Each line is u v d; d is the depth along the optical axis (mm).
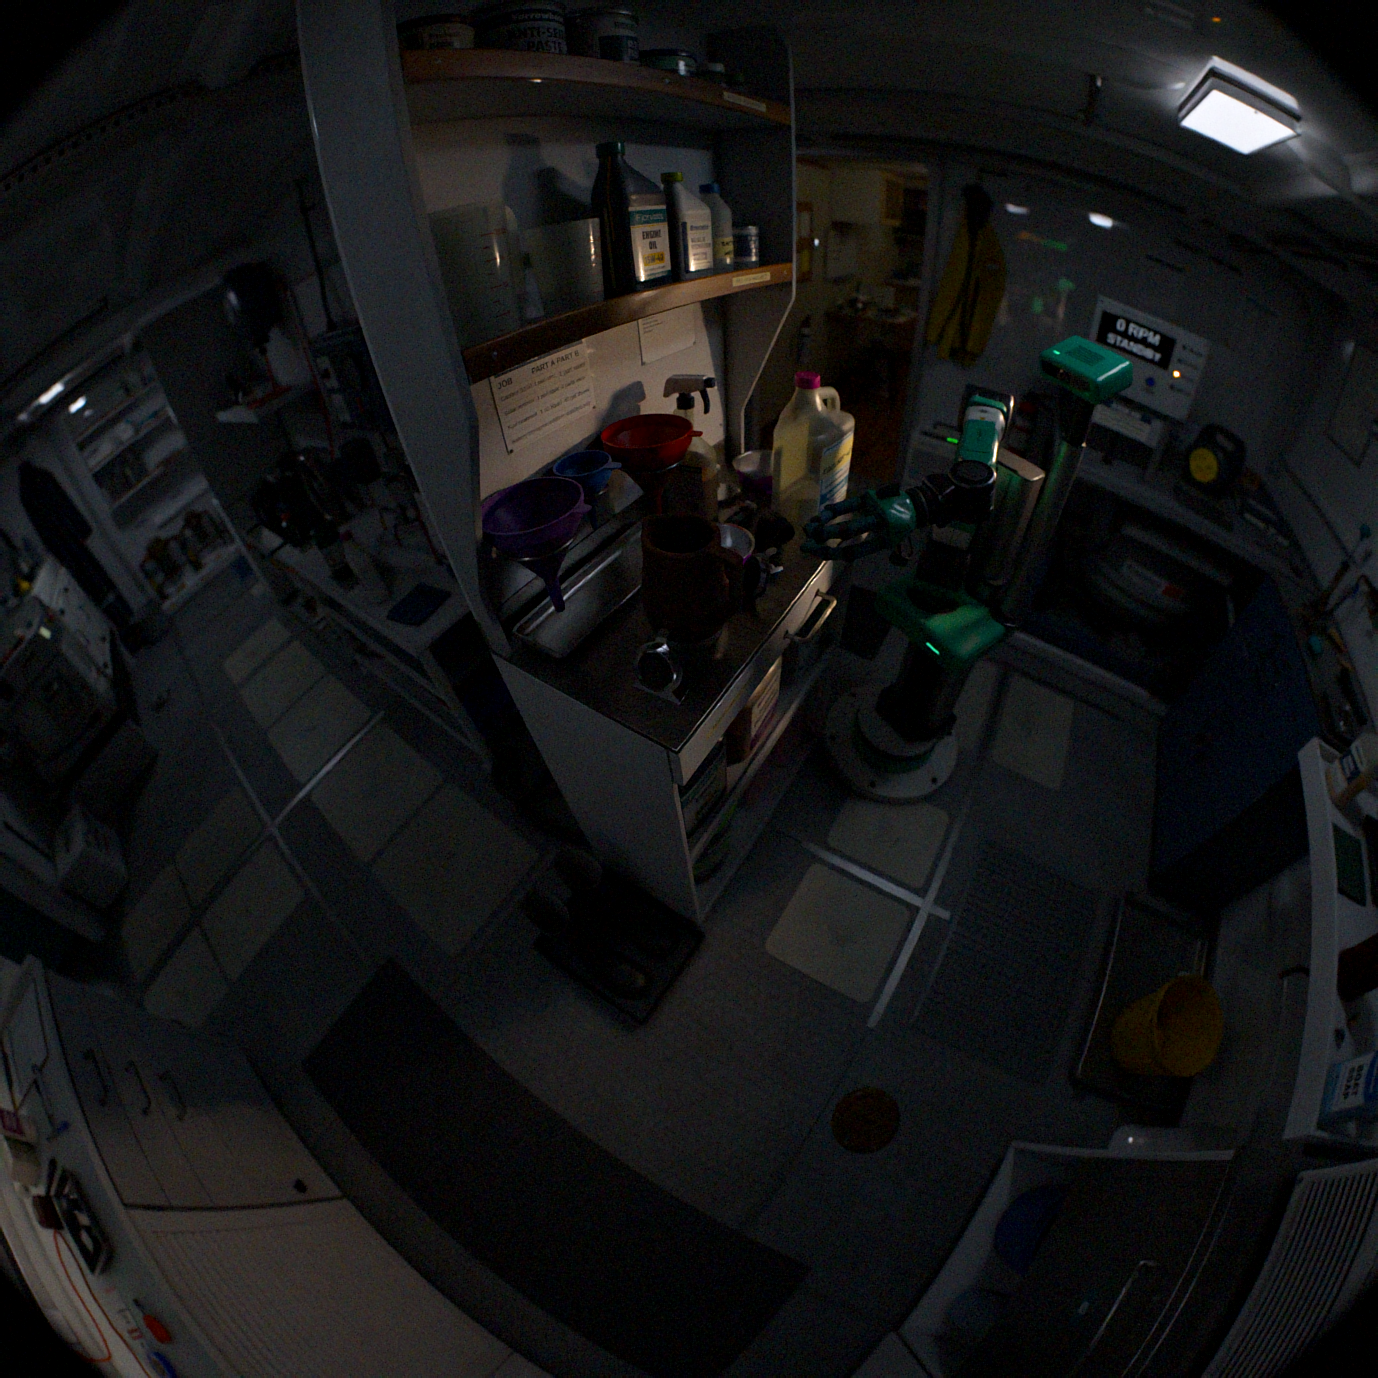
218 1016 1158
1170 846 1226
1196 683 1408
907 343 4559
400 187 263
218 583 2953
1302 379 948
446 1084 1121
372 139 228
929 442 2284
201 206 538
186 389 1550
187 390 1557
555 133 431
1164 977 1092
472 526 578
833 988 1273
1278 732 835
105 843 1433
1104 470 1364
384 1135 1001
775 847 1560
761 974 1318
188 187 397
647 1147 1030
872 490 687
